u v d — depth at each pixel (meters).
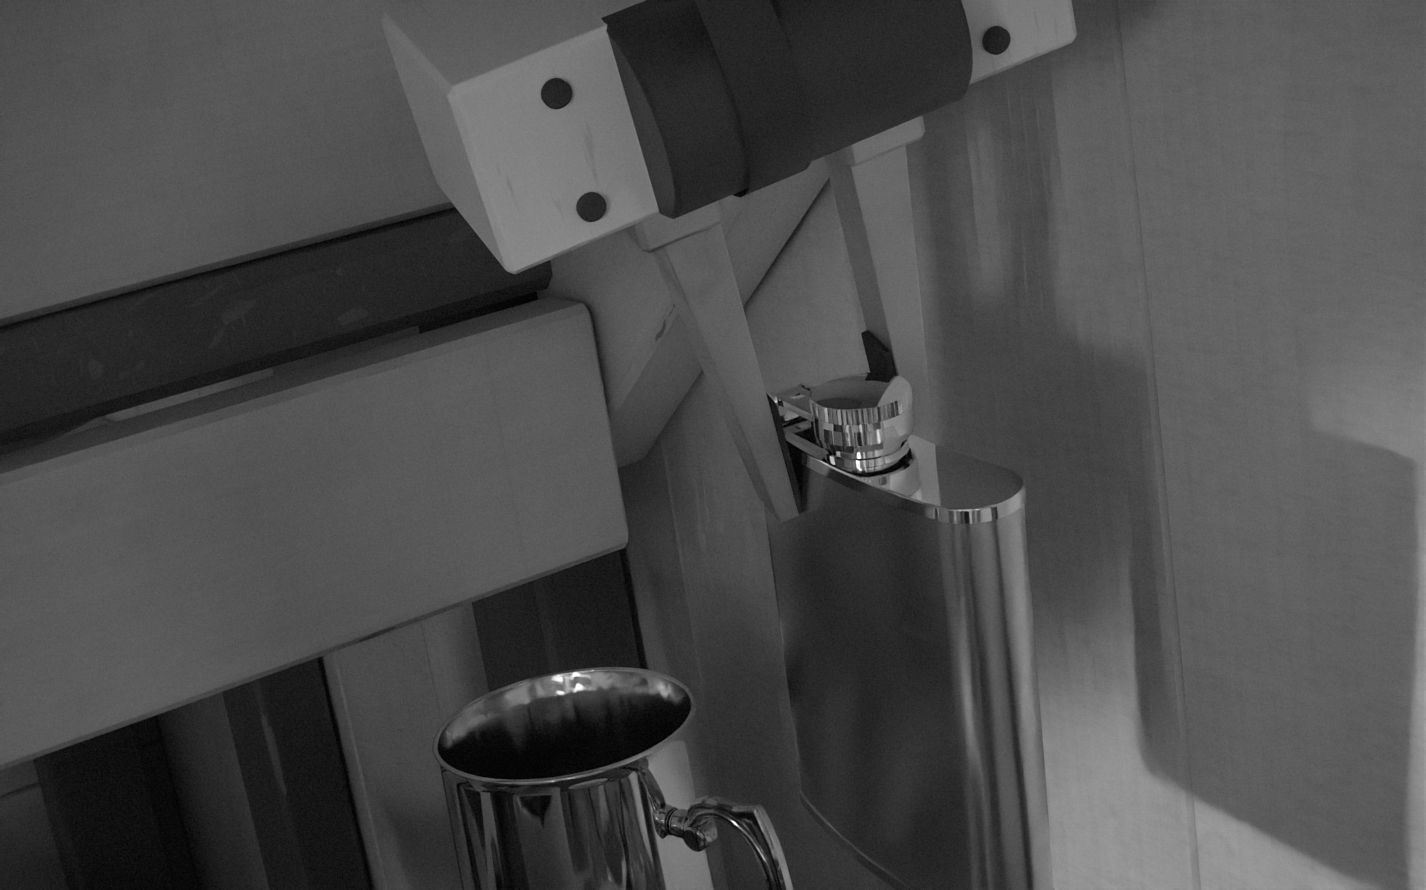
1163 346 0.596
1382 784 0.571
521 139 0.420
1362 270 0.528
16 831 1.578
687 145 0.414
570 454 0.778
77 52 0.696
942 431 0.693
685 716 0.715
